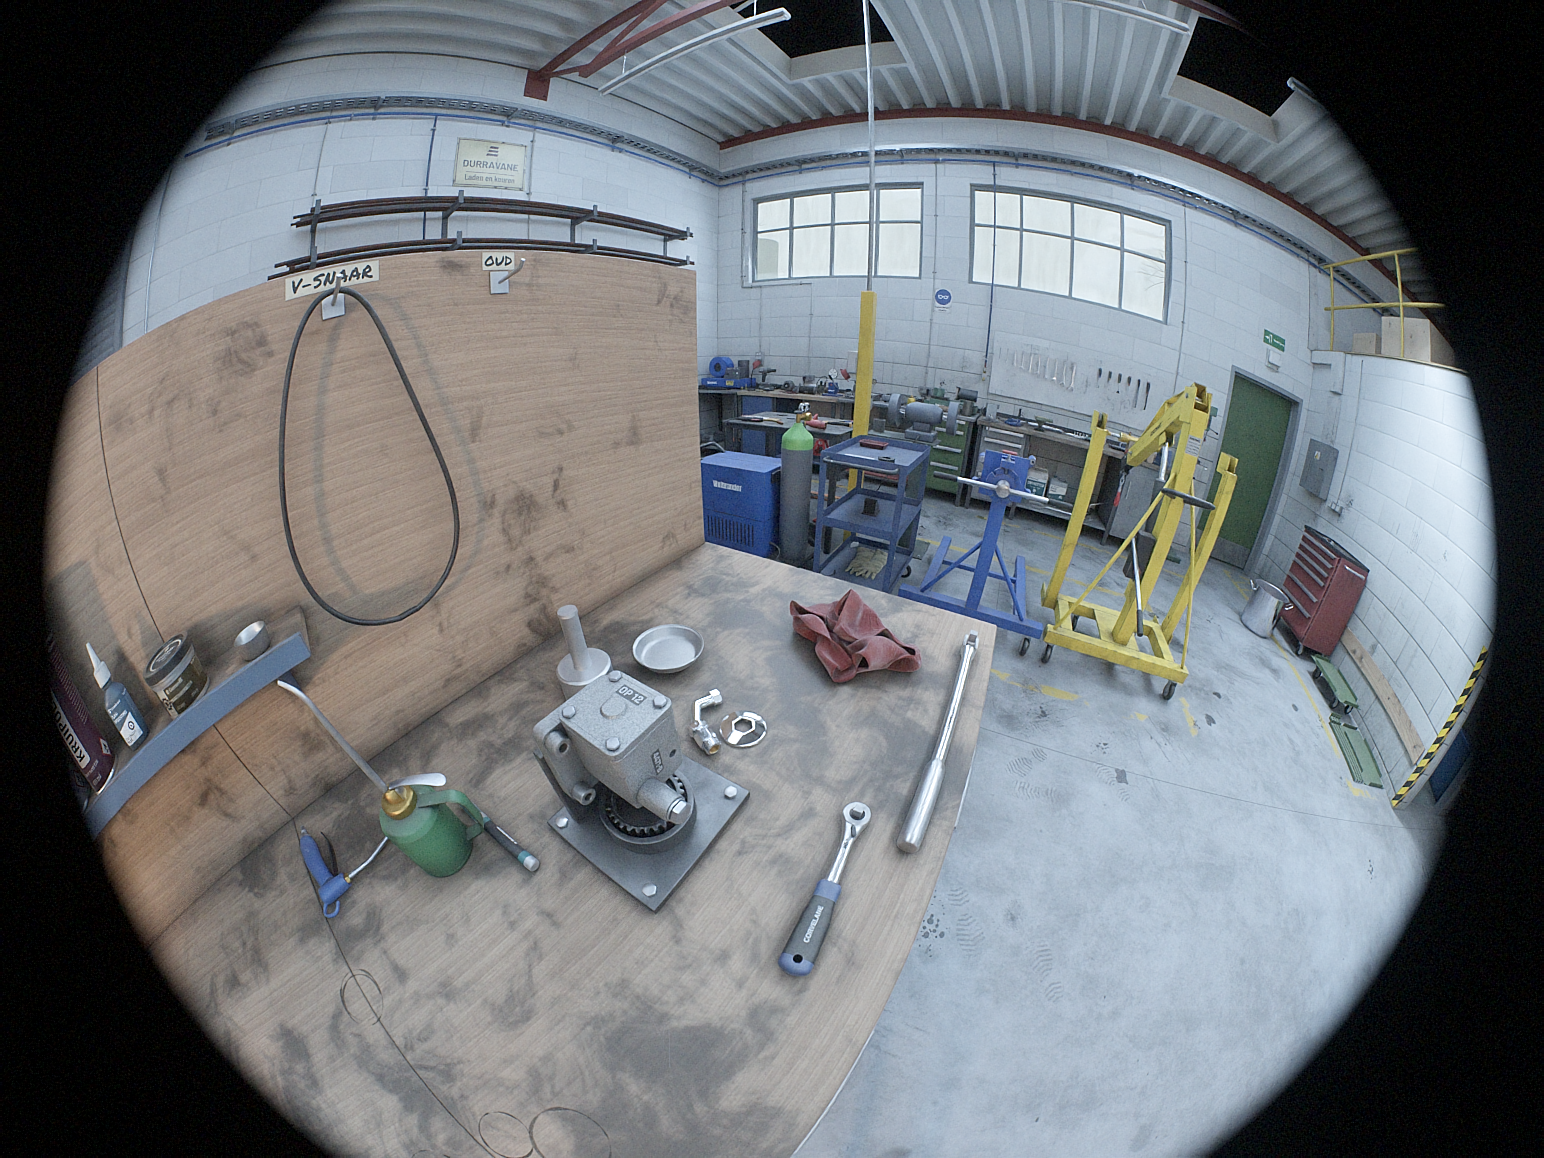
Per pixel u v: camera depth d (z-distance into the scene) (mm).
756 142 3564
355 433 322
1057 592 2071
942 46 1481
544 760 323
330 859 245
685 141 3331
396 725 437
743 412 4708
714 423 5719
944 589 2551
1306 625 1540
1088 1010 540
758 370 5132
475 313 402
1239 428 2502
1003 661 1935
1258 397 2215
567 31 1163
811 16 1506
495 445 500
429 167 1487
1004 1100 383
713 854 375
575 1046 184
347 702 366
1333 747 867
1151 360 2771
